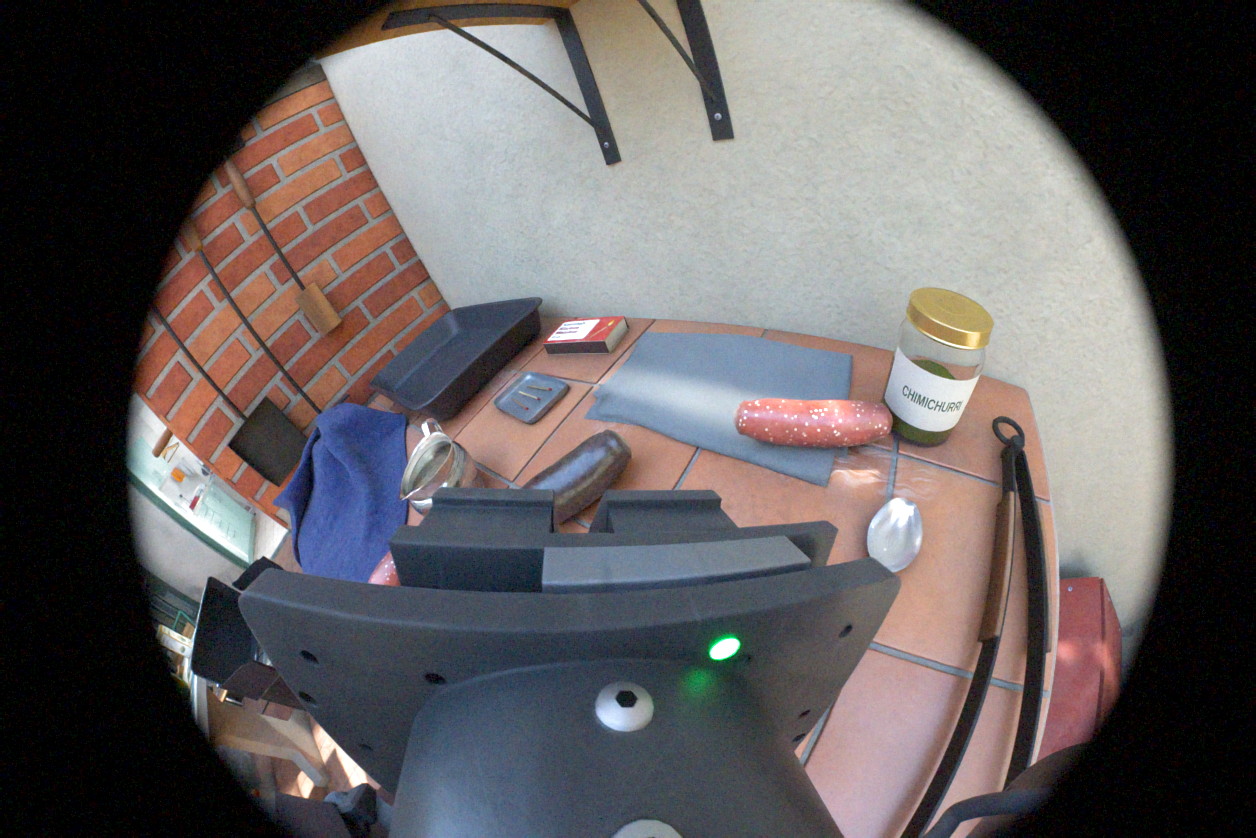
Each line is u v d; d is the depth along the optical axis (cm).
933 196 17.3
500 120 28.8
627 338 44.5
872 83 12.8
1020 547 15.2
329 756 78.5
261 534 230.2
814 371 30.9
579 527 27.2
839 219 24.2
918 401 20.1
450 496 5.9
